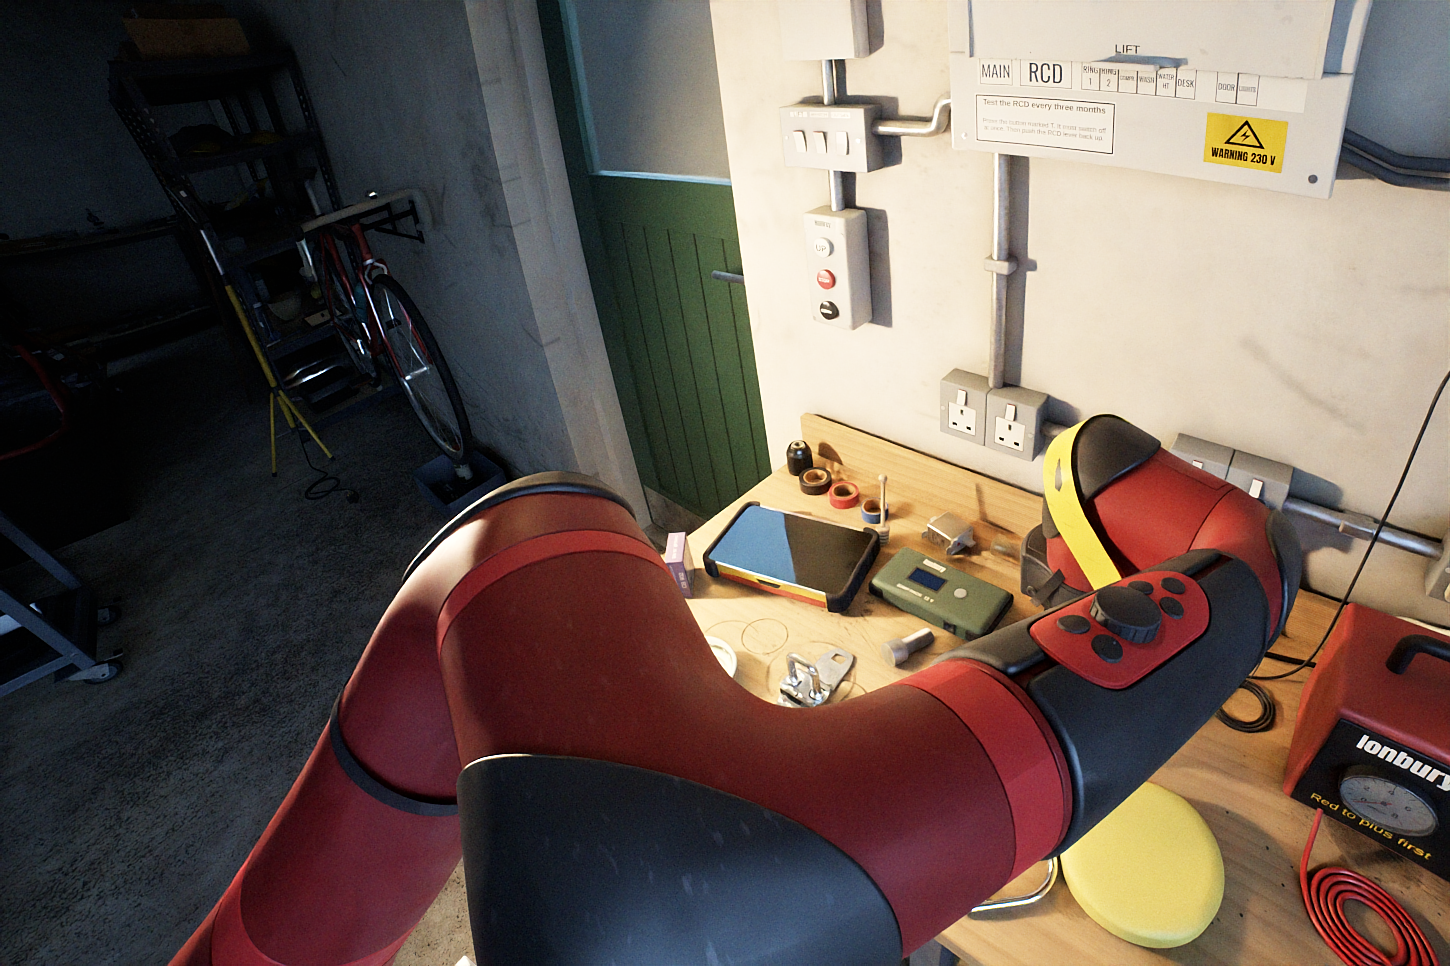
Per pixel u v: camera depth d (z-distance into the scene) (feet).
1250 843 1.785
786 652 2.716
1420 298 1.776
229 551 7.405
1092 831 1.829
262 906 0.921
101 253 14.978
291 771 4.793
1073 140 2.031
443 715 0.904
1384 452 2.021
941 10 2.427
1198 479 1.387
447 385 5.931
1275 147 1.640
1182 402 2.489
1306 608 2.331
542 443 7.182
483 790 0.559
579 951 0.448
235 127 13.756
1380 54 1.597
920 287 3.094
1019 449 2.943
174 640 6.131
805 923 0.500
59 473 8.471
